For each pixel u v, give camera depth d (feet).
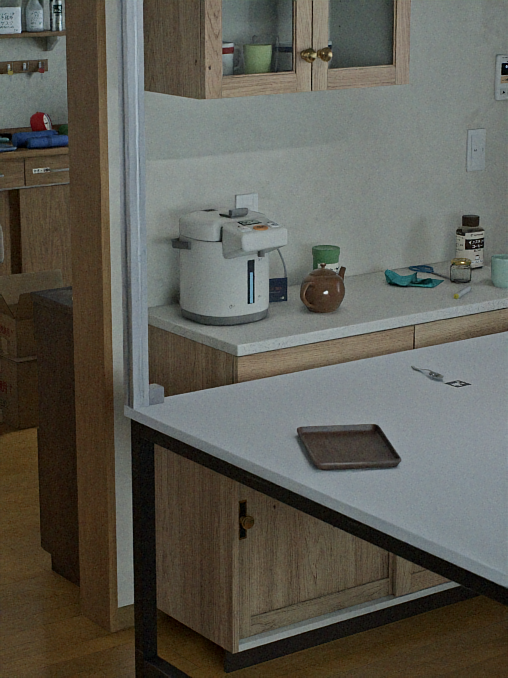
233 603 13.474
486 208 16.138
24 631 14.554
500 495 10.137
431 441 11.162
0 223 22.151
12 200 22.186
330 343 13.432
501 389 12.366
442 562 9.412
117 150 13.643
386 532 9.732
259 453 10.917
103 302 13.809
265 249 13.290
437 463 10.720
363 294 14.566
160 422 11.604
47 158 22.228
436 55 15.394
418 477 10.457
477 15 15.584
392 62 13.787
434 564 9.472
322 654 14.105
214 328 13.390
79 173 13.820
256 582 13.695
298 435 11.289
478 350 13.455
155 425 11.664
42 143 22.148
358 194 15.190
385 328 13.712
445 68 15.488
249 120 14.336
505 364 13.043
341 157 14.992
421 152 15.523
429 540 9.427
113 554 14.370
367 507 9.934
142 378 11.876
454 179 15.826
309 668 13.845
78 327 14.204
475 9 15.556
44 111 23.477
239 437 11.247
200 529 13.706
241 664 13.825
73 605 15.096
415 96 15.347
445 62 15.474
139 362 11.864
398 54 13.775
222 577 13.537
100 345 13.943
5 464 18.918
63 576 15.728
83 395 14.302
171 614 14.280
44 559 16.161
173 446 11.573
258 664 13.919
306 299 13.876
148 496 12.074
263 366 13.087
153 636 12.352
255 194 14.493
